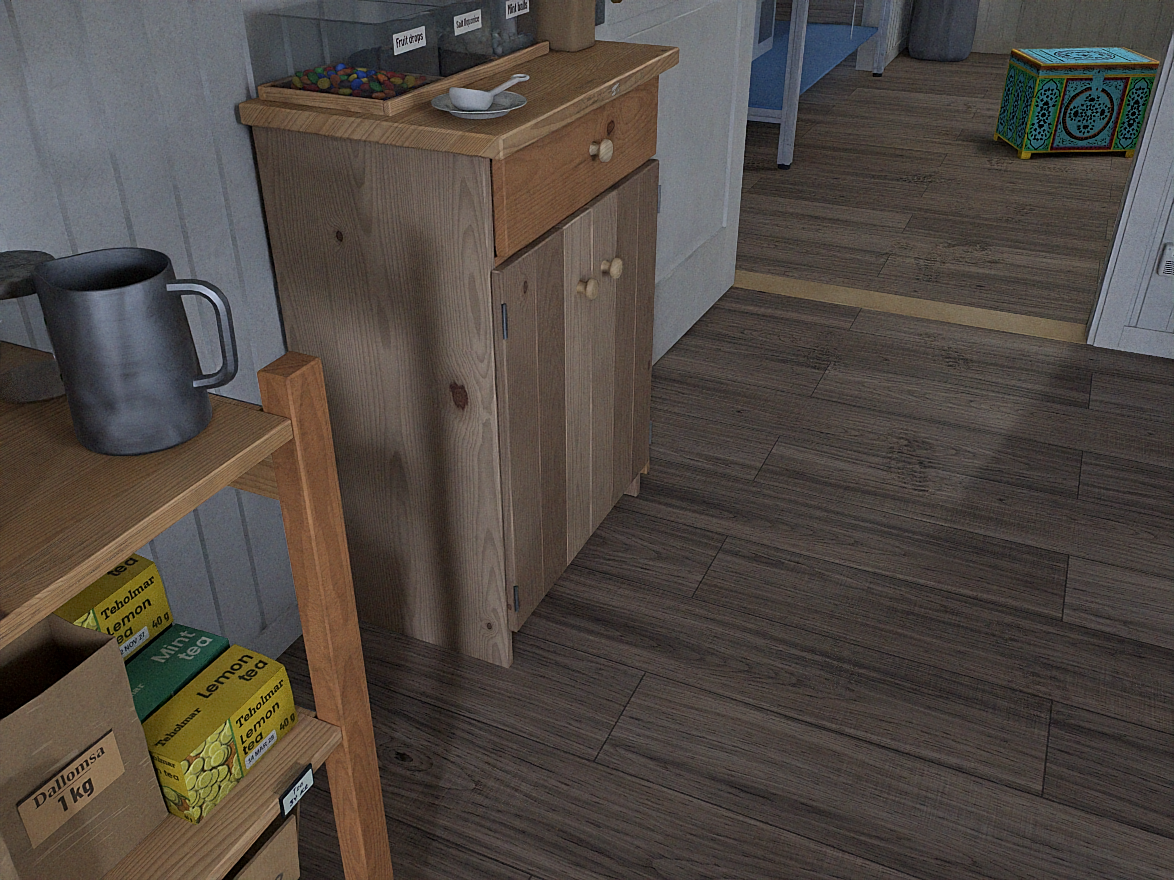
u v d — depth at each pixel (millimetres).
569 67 1605
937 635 1813
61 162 1194
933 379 2630
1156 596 1905
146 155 1300
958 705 1672
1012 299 3060
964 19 5799
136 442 782
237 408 853
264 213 1514
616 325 1808
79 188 1223
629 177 1737
